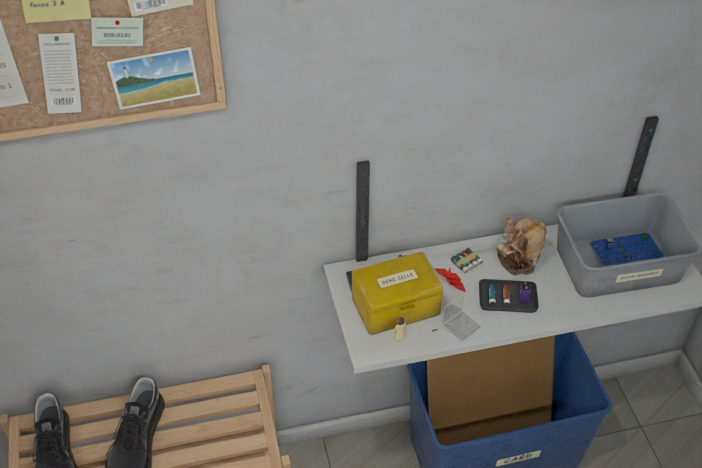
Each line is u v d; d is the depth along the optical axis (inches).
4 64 61.79
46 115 65.55
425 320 80.08
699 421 106.27
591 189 85.82
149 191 73.44
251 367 93.02
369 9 66.14
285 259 82.83
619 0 70.82
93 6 60.41
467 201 83.02
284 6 64.33
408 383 101.77
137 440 84.00
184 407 89.30
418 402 94.12
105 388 89.91
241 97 69.02
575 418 90.83
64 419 86.85
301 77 69.01
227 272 82.26
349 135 74.19
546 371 100.22
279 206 77.98
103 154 69.76
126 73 64.56
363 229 81.76
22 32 60.53
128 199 73.51
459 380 97.82
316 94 70.47
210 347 89.22
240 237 79.52
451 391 98.25
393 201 80.79
